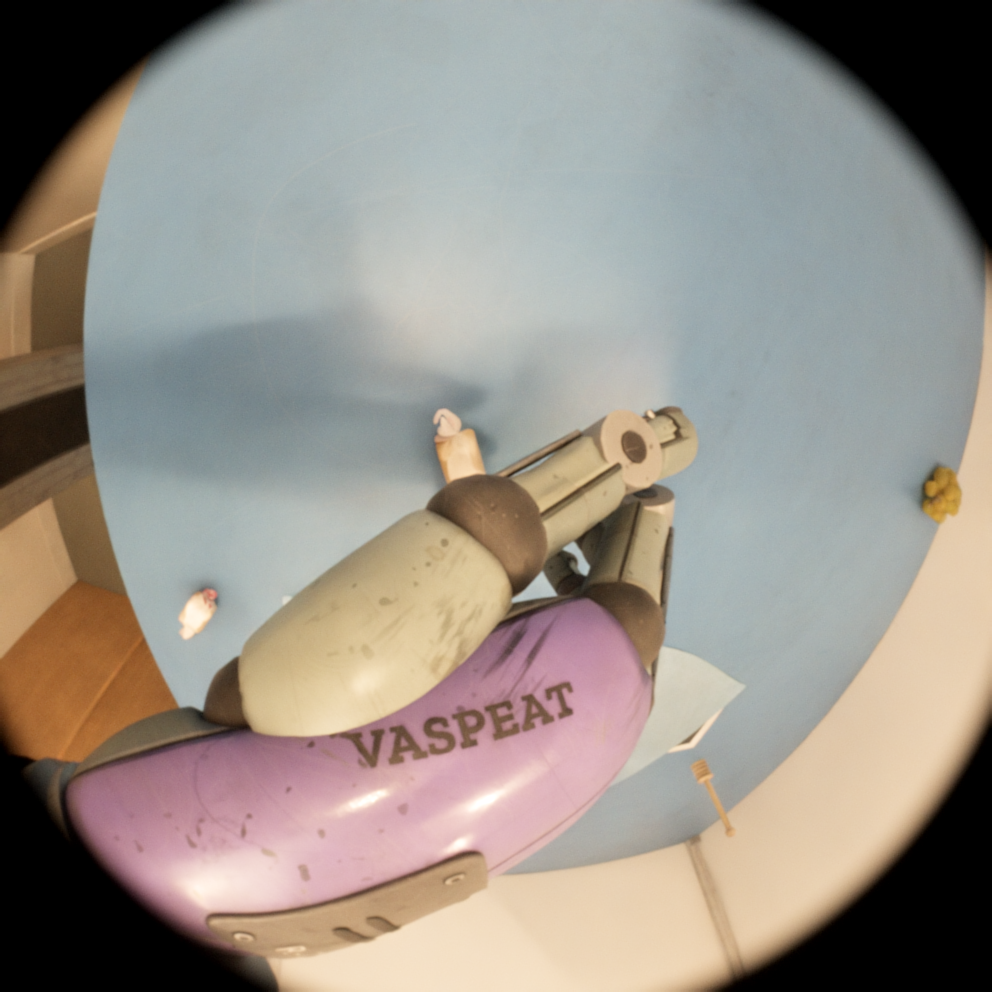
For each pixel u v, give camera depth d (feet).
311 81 0.357
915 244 0.475
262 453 0.595
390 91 0.387
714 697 0.959
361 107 0.394
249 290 0.493
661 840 1.633
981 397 0.634
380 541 0.179
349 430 0.595
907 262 0.499
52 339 2.368
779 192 0.467
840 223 0.481
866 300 0.546
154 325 0.485
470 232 0.497
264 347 0.531
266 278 0.490
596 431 0.246
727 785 1.354
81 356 1.467
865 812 0.748
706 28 0.311
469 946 1.125
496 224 0.494
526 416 0.609
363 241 0.488
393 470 0.626
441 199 0.473
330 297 0.515
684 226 0.502
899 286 0.527
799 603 0.852
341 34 0.317
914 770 0.620
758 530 0.736
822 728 1.231
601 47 0.359
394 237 0.490
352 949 0.977
